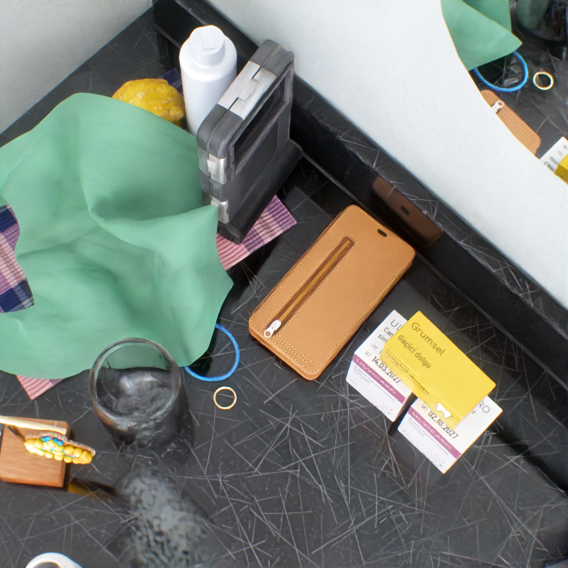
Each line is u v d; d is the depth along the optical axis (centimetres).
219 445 99.6
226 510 97.5
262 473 98.8
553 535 97.2
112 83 112.1
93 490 97.9
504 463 99.4
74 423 100.0
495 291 99.0
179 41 112.8
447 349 88.9
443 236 99.1
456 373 88.2
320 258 103.7
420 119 91.7
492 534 97.2
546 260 92.7
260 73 89.7
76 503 97.4
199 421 100.3
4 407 100.3
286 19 96.8
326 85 100.5
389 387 93.4
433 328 89.5
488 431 100.4
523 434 100.4
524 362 102.8
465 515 97.7
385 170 99.9
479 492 98.5
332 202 108.0
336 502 98.0
